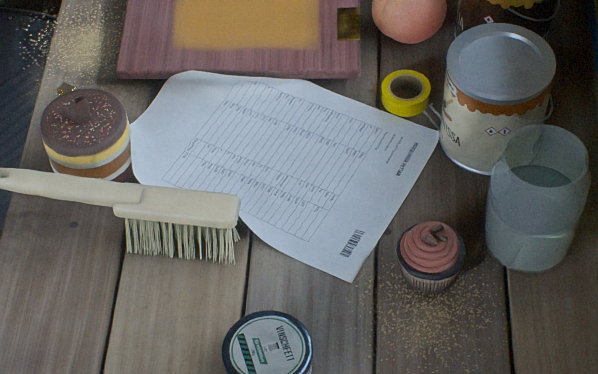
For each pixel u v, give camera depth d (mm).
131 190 1081
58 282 1101
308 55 1226
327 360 1042
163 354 1050
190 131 1211
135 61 1227
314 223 1135
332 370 1036
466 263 1103
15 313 1080
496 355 1042
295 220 1138
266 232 1125
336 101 1232
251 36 1245
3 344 1060
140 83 1257
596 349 1043
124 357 1049
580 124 1207
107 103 1138
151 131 1211
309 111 1224
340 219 1138
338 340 1055
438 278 1052
